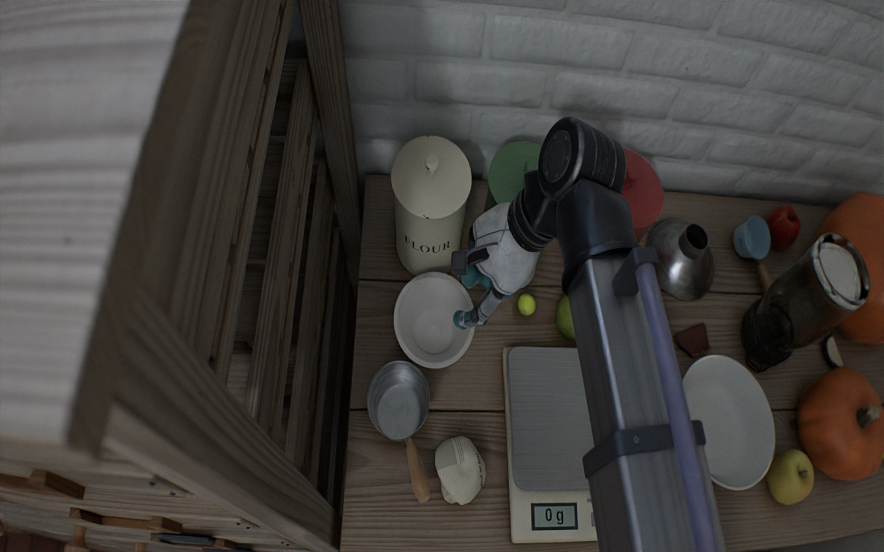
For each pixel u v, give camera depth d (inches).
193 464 9.61
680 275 32.66
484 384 29.67
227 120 11.31
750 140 32.57
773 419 30.31
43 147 6.39
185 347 9.01
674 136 32.48
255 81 17.53
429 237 28.37
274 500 15.09
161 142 7.08
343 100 27.38
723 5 24.83
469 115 31.08
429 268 31.04
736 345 32.11
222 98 10.95
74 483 11.95
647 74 28.56
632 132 32.25
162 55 7.18
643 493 13.42
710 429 29.37
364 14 25.43
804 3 24.28
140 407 7.40
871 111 29.78
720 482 26.10
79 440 5.25
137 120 6.67
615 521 14.10
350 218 35.81
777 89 29.00
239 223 16.44
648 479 13.58
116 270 6.02
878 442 26.27
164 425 8.19
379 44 26.90
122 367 6.89
